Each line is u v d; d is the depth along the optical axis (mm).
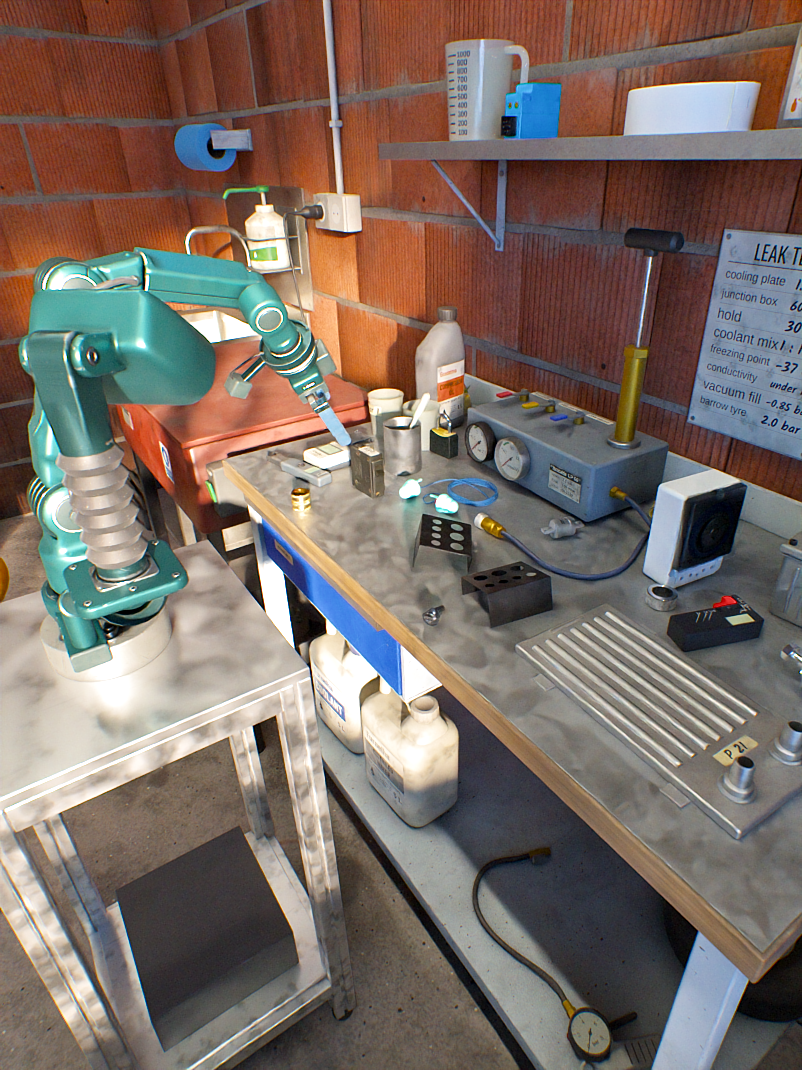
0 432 2786
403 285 1684
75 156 2542
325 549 991
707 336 1034
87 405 339
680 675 723
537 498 1122
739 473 1070
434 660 785
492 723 716
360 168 1683
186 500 1438
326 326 2103
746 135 695
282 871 1333
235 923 1143
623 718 671
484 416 1175
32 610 918
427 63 1371
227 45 2079
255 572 2193
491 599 813
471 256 1438
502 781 1417
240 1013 1115
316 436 1379
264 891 1192
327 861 995
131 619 412
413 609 860
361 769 1450
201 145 2082
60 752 699
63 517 715
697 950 593
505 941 1131
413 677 987
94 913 1226
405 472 1203
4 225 2509
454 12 1267
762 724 665
